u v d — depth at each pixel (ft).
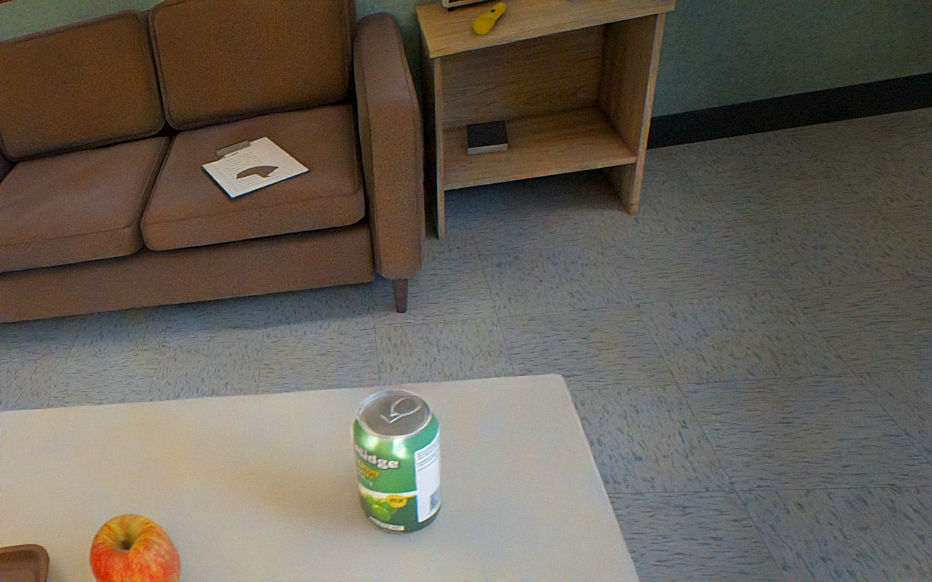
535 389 2.364
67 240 6.747
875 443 4.564
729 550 4.285
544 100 7.749
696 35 7.168
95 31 7.517
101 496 2.503
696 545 4.360
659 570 4.302
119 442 2.693
